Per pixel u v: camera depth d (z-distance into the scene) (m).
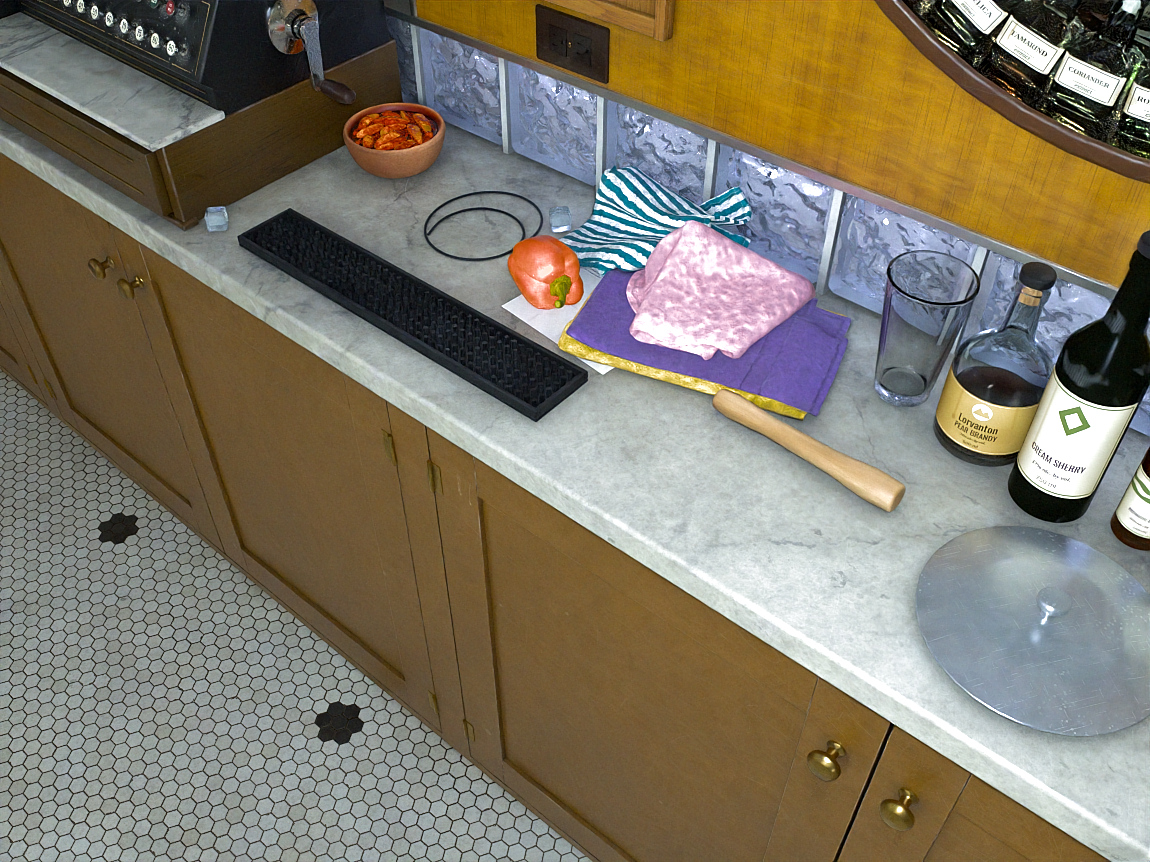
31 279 1.950
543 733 1.505
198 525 2.067
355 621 1.778
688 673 1.145
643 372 1.142
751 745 1.140
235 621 2.084
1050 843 0.886
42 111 1.433
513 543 1.248
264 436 1.591
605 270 1.255
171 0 1.263
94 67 1.412
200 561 2.192
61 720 1.925
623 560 1.091
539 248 1.193
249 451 1.670
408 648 1.656
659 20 1.163
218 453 1.775
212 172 1.353
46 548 2.216
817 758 0.999
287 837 1.769
